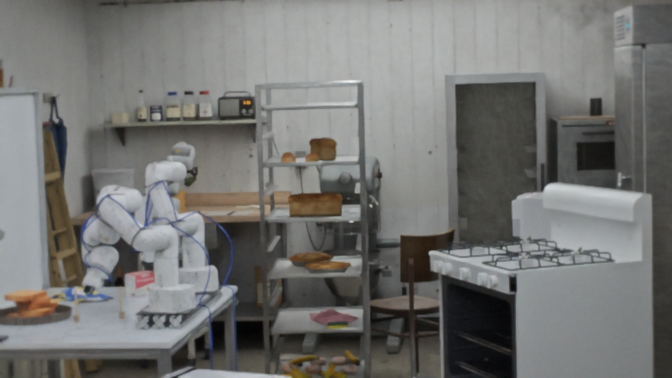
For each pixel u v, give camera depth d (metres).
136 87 9.044
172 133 9.048
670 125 5.963
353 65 8.886
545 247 6.135
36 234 5.248
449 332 6.102
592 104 8.624
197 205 9.049
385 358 8.178
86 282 4.589
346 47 8.880
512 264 5.624
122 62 9.039
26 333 4.373
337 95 8.915
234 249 9.079
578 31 8.721
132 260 9.156
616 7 8.683
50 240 7.524
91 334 4.321
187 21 8.969
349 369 6.903
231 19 8.938
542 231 7.223
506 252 5.936
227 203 9.027
